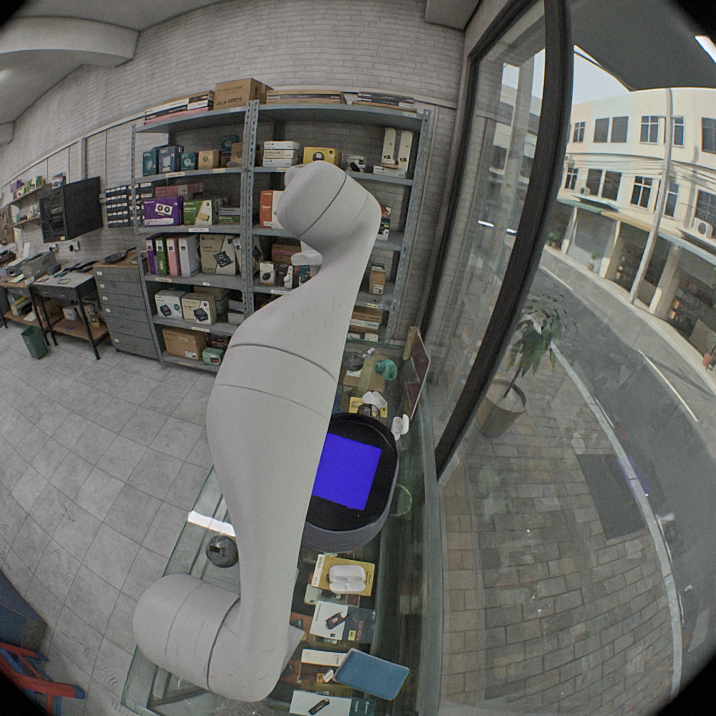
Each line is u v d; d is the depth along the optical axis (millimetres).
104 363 2080
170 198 1464
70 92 1123
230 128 1538
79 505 1041
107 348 2258
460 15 831
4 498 755
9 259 2075
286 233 1500
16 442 1125
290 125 1522
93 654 393
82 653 357
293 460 171
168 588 131
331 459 545
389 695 214
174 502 1283
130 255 1944
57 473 1129
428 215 1761
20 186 1551
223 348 2204
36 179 1500
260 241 1982
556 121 452
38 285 1687
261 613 120
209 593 144
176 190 1546
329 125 1509
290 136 1564
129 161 1646
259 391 175
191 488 1383
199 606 126
